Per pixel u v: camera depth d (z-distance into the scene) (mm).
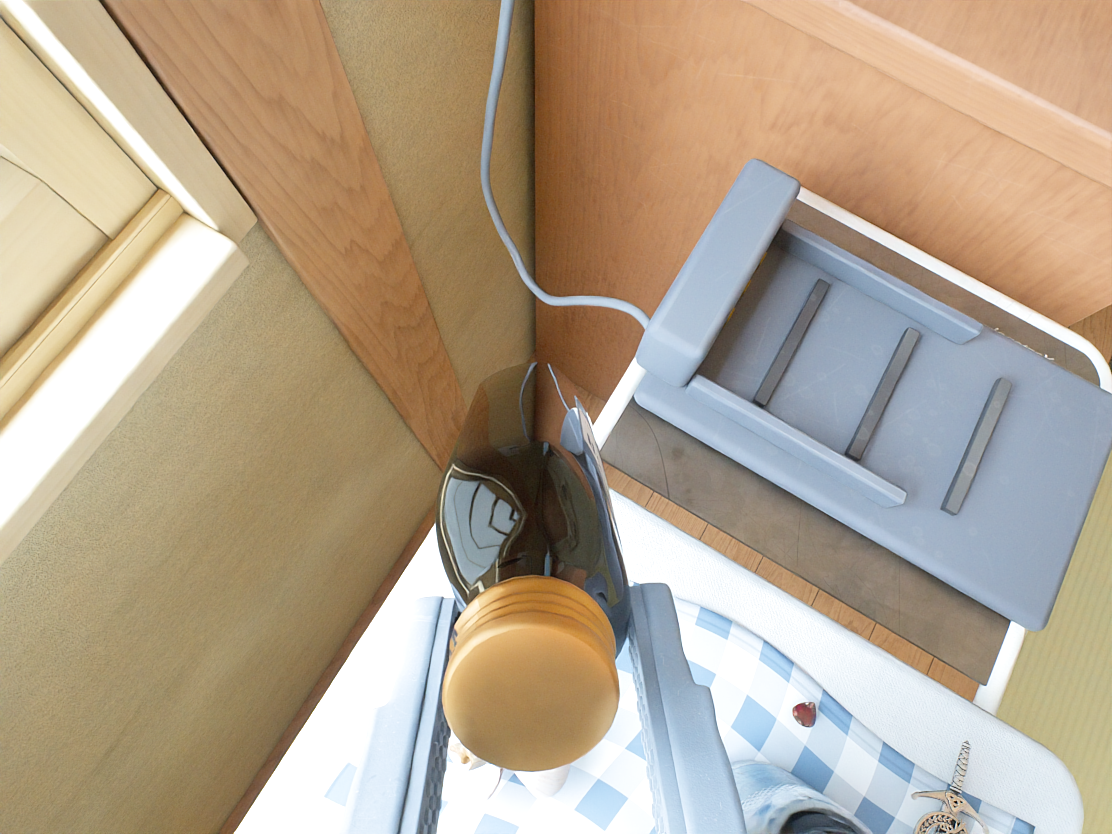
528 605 123
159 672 552
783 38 414
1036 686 1137
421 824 127
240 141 315
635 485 1189
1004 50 367
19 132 249
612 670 121
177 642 553
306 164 366
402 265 538
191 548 492
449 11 428
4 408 299
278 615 741
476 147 569
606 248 747
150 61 254
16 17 219
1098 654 1156
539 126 621
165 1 246
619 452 410
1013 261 466
